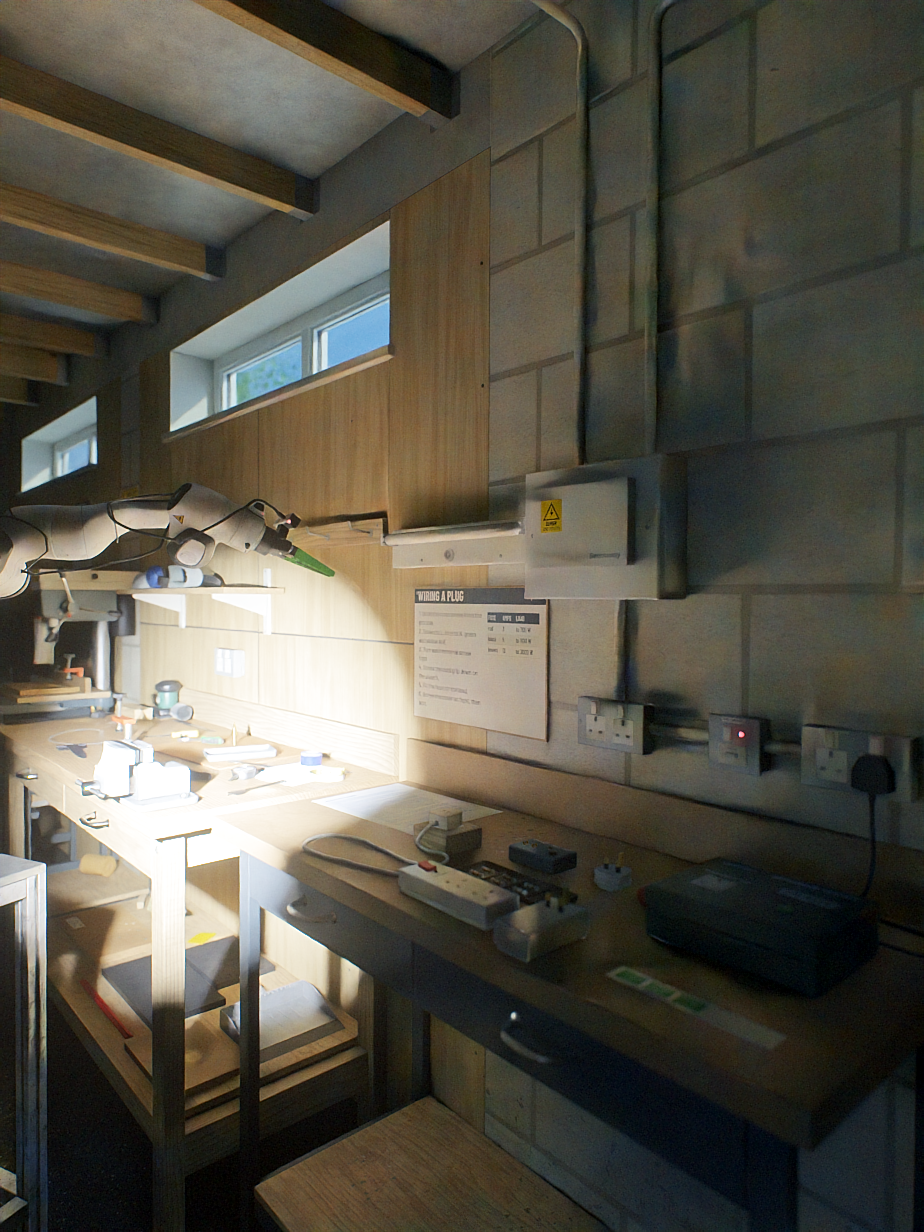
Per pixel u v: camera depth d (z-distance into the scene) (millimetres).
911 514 1068
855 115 1120
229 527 1617
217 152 2023
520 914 994
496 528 1572
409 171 1885
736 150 1256
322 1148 1688
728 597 1273
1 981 2741
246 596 2376
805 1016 824
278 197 2138
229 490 2630
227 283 2625
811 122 1165
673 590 1301
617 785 1419
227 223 2459
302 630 2279
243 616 2561
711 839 1277
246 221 2446
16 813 2629
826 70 1148
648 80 1352
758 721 1192
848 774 1093
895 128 1080
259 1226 1566
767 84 1215
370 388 2014
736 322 1258
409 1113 1777
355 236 2060
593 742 1430
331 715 2168
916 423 1064
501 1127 1678
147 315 3067
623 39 1416
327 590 2176
